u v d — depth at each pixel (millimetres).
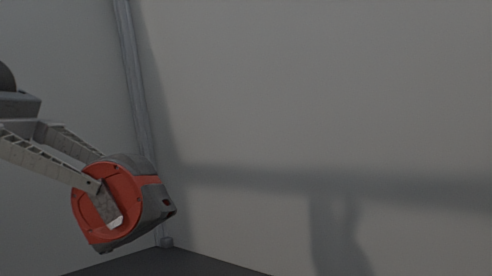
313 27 634
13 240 870
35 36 859
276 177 776
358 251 683
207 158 917
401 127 574
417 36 527
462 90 505
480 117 499
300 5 640
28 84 859
